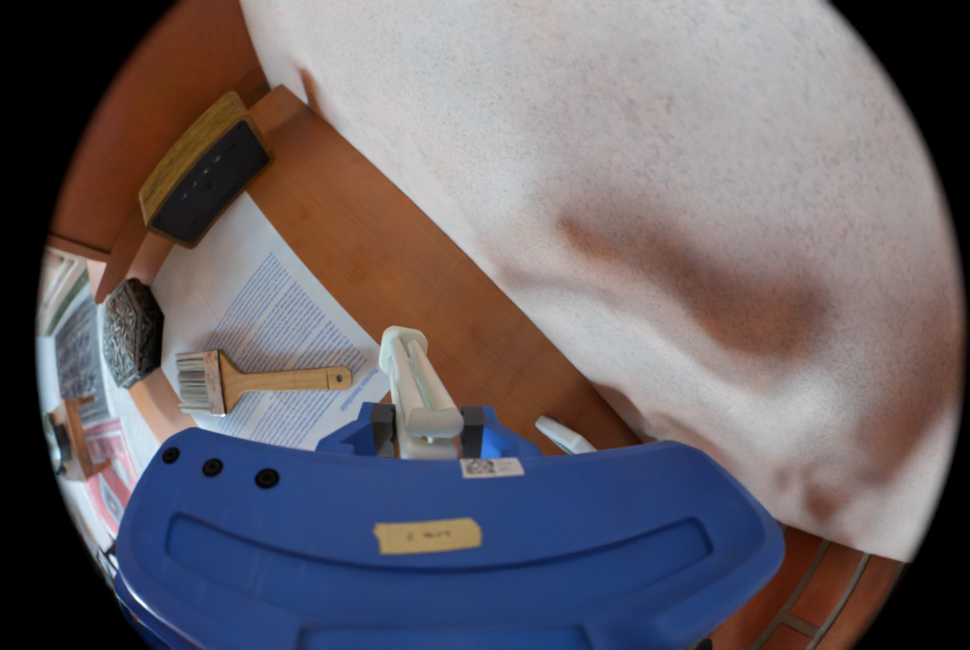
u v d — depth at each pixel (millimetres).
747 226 79
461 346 316
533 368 340
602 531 64
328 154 267
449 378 313
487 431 120
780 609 118
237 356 243
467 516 66
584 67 75
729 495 68
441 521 63
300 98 247
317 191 266
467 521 64
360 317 286
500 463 87
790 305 83
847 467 84
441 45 98
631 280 160
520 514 69
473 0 66
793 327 87
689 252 112
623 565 56
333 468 72
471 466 84
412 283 301
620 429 378
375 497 66
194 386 216
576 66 76
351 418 283
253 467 61
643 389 260
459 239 298
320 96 214
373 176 285
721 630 157
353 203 280
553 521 67
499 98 113
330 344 277
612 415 373
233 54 148
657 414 278
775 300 89
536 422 336
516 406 334
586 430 362
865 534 67
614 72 70
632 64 63
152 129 110
